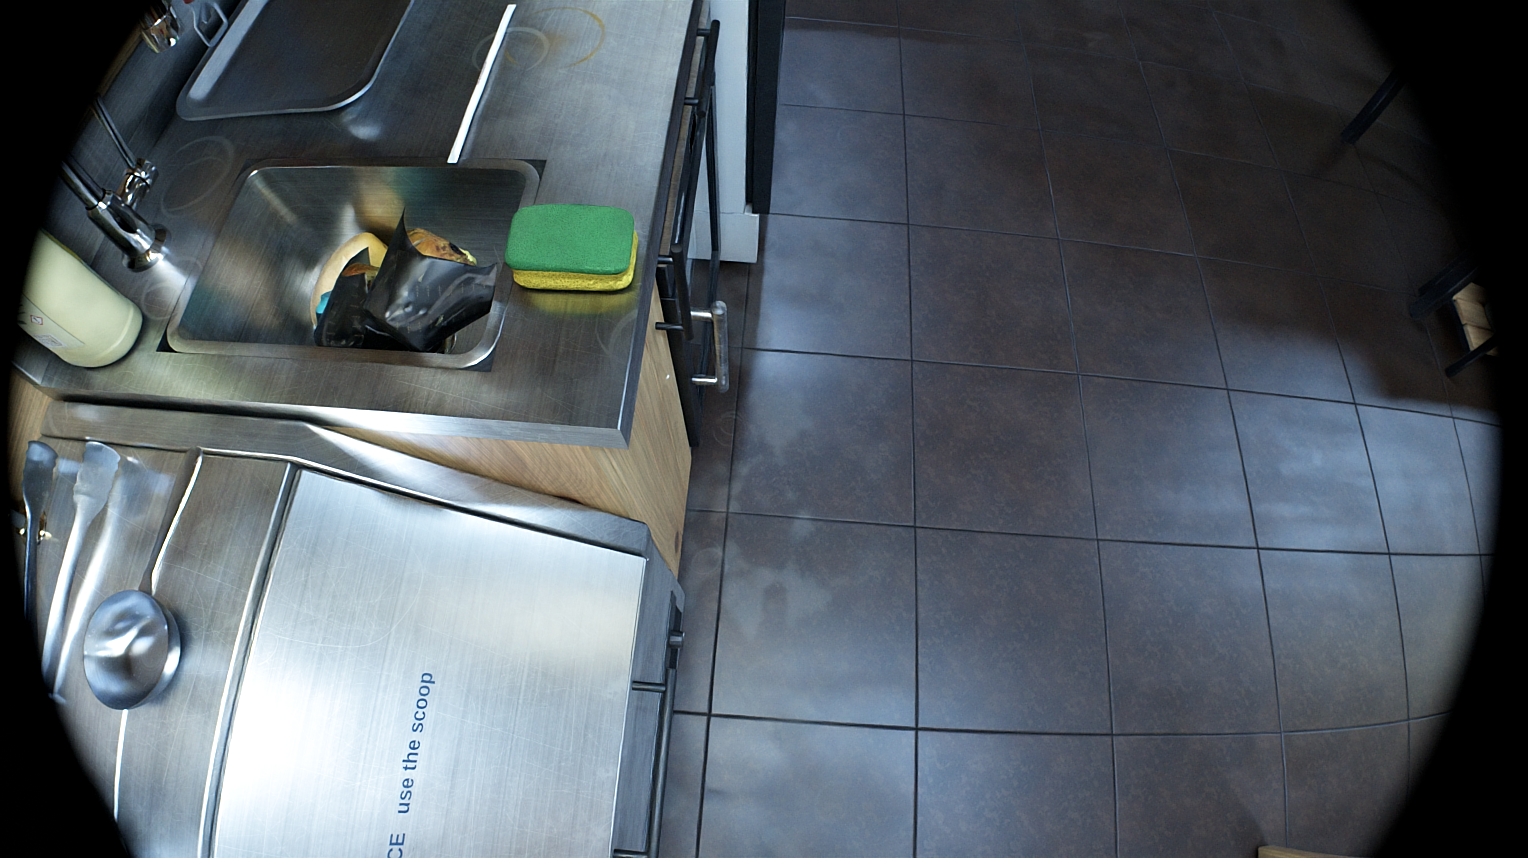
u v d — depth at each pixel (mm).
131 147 527
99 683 378
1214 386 1506
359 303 485
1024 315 1561
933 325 1543
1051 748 1207
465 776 503
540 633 579
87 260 499
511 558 574
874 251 1618
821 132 1761
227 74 591
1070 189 1716
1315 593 1323
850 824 1154
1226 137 1829
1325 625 1297
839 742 1206
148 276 500
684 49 604
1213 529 1374
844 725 1218
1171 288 1607
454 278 461
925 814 1162
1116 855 1134
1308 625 1297
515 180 555
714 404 1454
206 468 460
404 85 582
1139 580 1330
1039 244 1642
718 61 1050
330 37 609
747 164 1281
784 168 1710
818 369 1493
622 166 546
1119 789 1179
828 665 1257
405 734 478
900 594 1310
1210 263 1643
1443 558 1354
